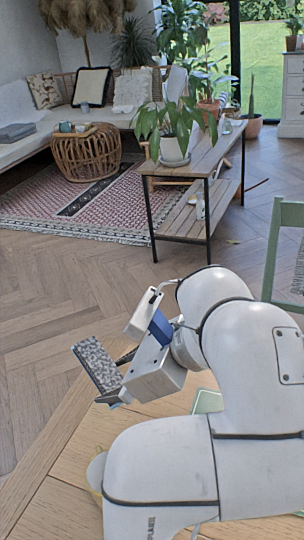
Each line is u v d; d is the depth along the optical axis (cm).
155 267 260.3
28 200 377.1
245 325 29.6
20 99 458.3
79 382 91.2
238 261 255.1
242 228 289.6
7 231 328.9
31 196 384.5
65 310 233.6
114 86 466.1
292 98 422.2
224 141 251.6
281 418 27.6
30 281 263.4
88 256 281.7
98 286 249.9
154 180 384.3
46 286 256.4
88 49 506.7
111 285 249.1
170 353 56.6
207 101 275.5
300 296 220.1
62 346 208.8
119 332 212.5
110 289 245.7
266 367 28.2
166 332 57.0
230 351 29.5
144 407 83.6
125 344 99.5
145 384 56.8
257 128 443.2
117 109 430.3
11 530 65.5
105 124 404.8
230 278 42.8
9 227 333.8
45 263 280.2
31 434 166.9
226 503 27.2
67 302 239.8
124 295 239.0
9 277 270.3
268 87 714.1
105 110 454.4
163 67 450.6
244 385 28.5
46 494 70.3
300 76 407.9
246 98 655.5
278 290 226.6
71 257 283.1
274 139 444.3
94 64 515.2
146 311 55.7
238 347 29.2
